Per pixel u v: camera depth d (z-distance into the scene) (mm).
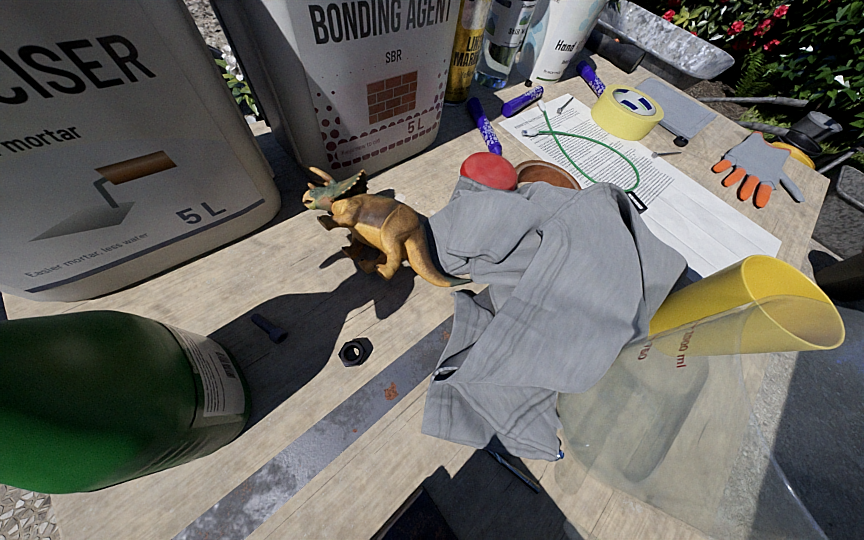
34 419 82
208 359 159
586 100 487
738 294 189
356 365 205
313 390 198
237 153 192
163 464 127
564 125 431
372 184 304
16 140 120
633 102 465
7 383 78
